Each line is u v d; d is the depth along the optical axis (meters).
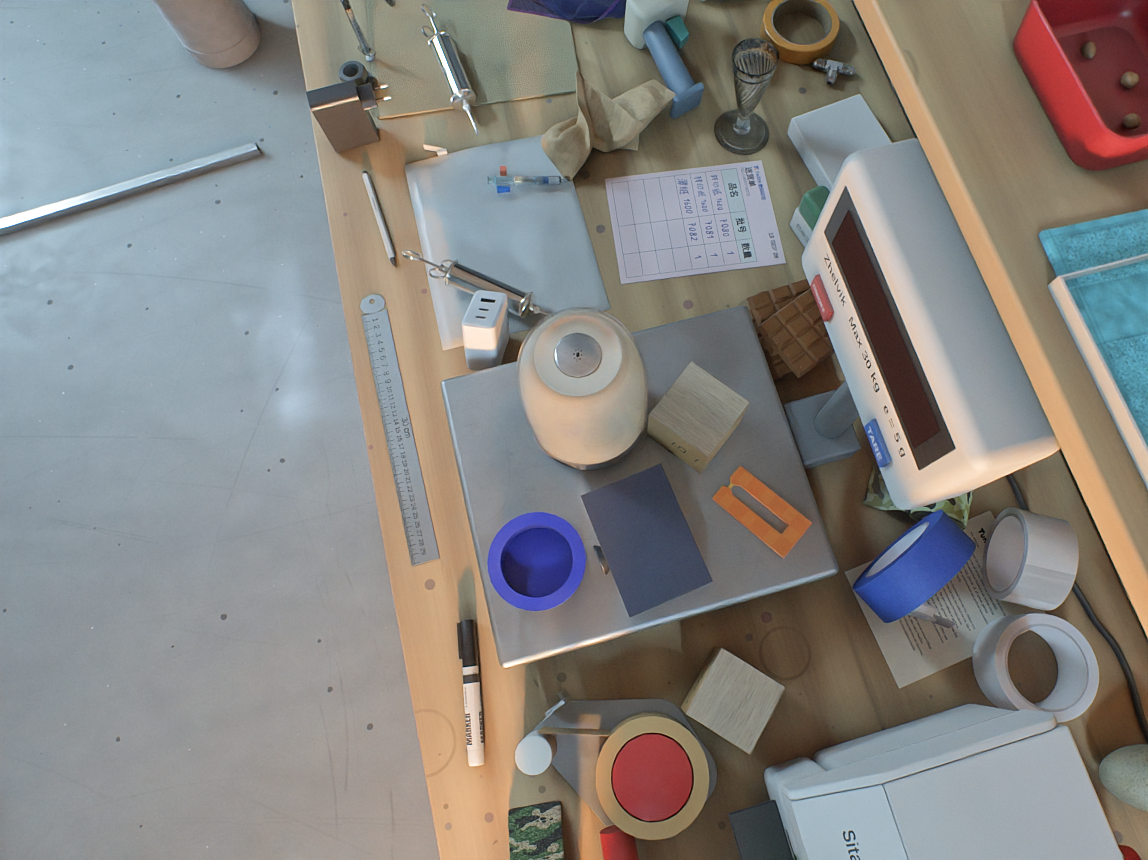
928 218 0.491
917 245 0.485
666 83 0.932
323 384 1.733
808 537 0.722
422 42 0.975
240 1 1.938
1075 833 0.559
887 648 0.753
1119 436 0.405
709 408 0.687
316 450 1.685
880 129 0.907
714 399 0.690
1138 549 0.387
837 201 0.538
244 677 1.538
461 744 0.723
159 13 2.059
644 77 0.964
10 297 1.794
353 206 0.903
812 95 0.958
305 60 0.969
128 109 1.961
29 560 1.606
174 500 1.648
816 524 0.725
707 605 0.702
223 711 1.517
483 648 0.750
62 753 1.492
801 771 0.649
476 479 0.736
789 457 0.746
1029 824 0.560
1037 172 0.456
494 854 0.695
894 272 0.485
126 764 1.486
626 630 0.695
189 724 1.509
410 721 1.515
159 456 1.678
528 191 0.910
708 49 0.979
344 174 0.917
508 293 0.833
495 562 0.688
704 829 0.702
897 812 0.562
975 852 0.555
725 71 0.968
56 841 1.445
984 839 0.557
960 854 0.554
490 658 0.747
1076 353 0.420
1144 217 0.442
